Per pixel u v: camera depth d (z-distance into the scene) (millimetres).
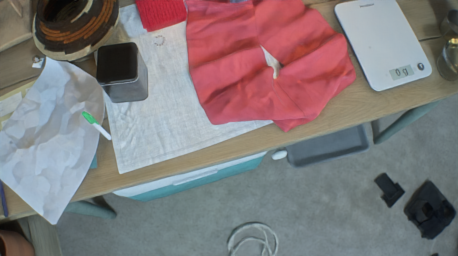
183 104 740
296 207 1452
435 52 781
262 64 758
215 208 1452
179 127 727
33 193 687
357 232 1422
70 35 678
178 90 749
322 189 1472
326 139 1527
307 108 710
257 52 743
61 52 691
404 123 1230
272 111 703
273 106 705
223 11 795
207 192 1470
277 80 751
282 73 748
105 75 648
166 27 790
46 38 684
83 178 694
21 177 690
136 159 709
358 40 764
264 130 726
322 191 1470
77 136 711
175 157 712
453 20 797
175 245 1411
